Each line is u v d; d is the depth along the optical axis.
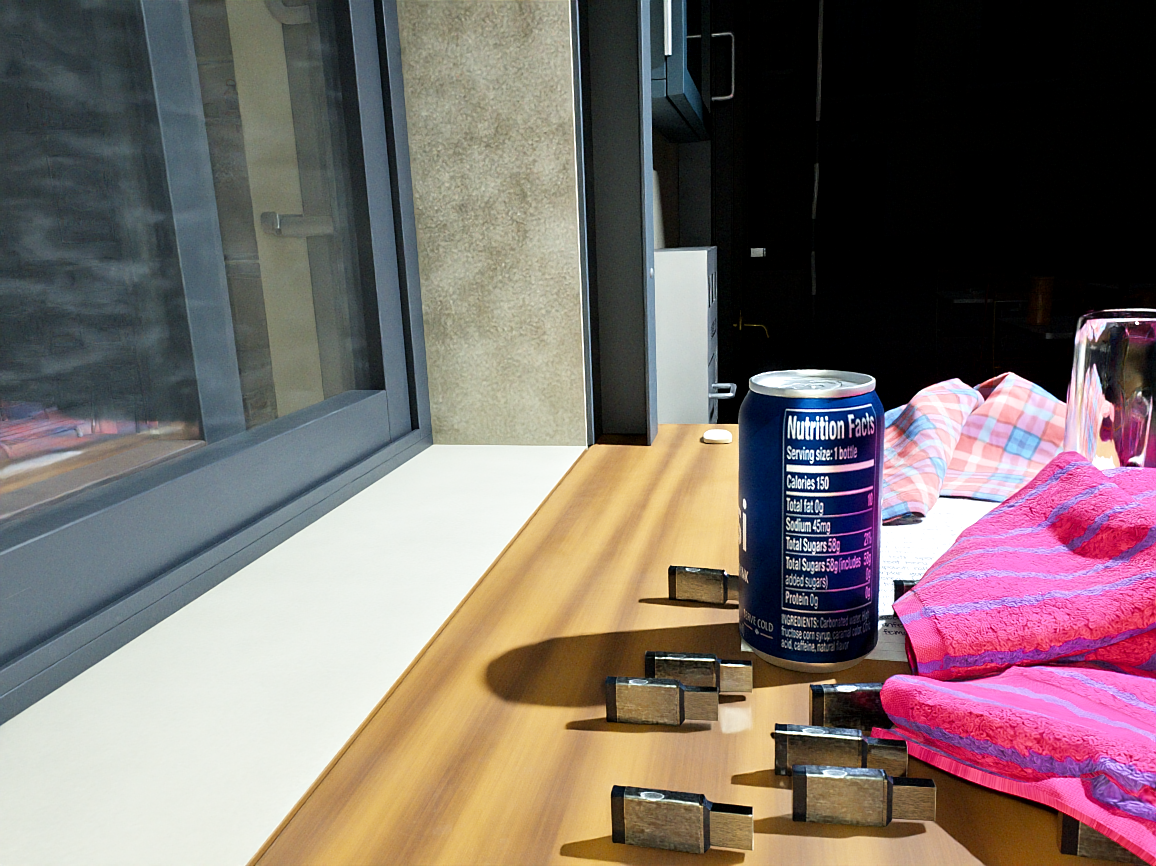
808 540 0.355
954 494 0.596
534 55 0.720
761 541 0.366
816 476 0.348
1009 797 0.291
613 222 0.785
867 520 0.358
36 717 0.366
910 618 0.351
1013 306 11.652
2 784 0.322
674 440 0.793
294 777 0.316
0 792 0.318
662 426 0.852
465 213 0.761
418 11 0.732
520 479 0.687
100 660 0.412
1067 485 0.411
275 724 0.351
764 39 11.011
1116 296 12.328
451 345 0.790
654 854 0.270
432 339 0.793
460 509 0.617
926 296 13.742
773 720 0.339
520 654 0.400
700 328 1.109
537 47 0.718
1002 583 0.360
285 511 0.565
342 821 0.291
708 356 1.121
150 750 0.338
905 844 0.270
